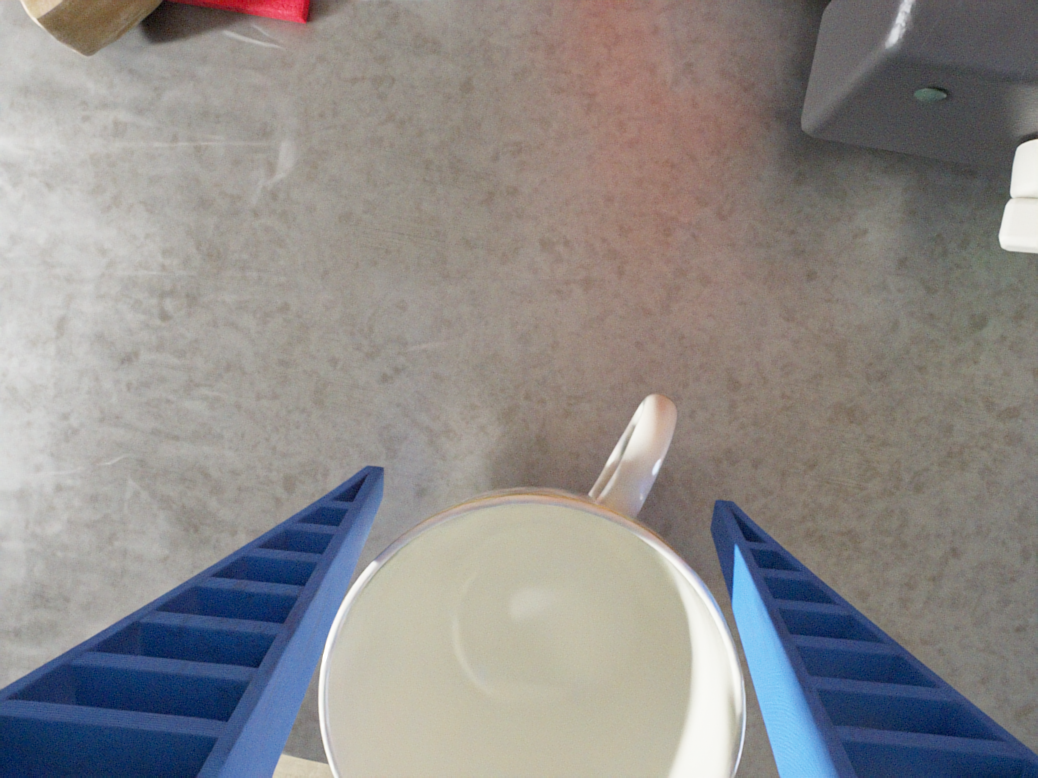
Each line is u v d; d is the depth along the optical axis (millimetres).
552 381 230
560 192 227
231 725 105
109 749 105
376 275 231
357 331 232
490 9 225
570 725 219
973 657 227
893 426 225
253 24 229
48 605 243
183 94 231
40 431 240
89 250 235
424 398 232
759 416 227
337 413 234
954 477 225
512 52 225
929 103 166
